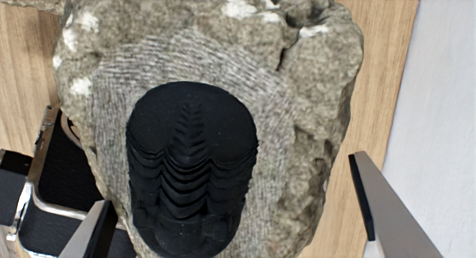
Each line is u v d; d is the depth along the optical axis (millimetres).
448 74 370
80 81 165
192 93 154
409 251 134
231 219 161
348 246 537
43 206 310
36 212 314
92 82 163
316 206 168
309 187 164
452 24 362
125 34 159
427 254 132
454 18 359
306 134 161
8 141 431
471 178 348
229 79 156
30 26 381
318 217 175
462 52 352
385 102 448
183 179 152
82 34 161
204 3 155
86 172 348
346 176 487
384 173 491
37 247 327
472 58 340
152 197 158
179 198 153
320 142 164
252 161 159
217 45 155
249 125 156
